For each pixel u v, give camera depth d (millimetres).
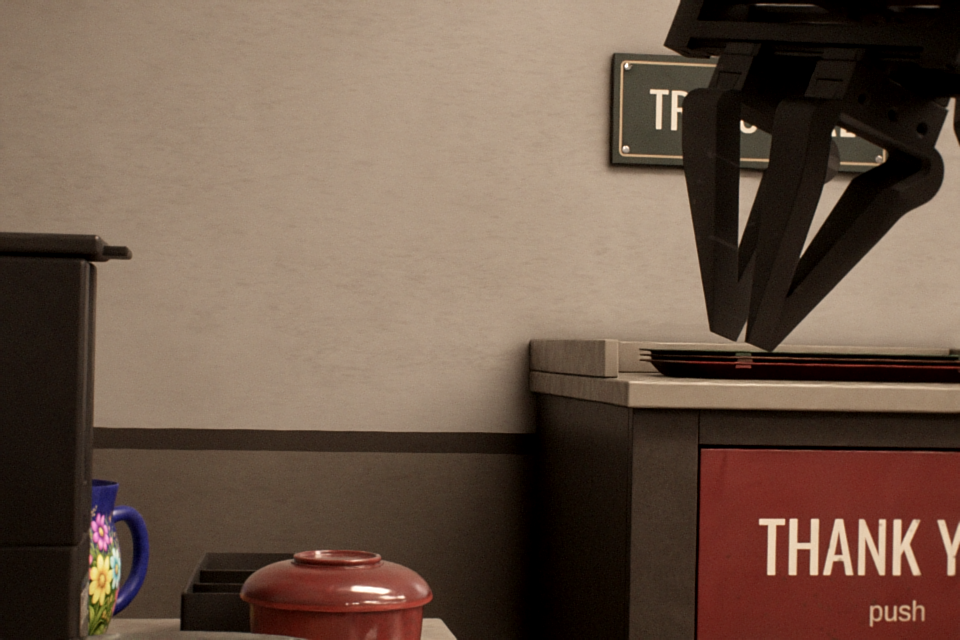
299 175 2497
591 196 2557
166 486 2467
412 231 2519
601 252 2558
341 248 2505
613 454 2038
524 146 2543
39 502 993
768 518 1972
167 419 2468
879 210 538
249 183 2487
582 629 2187
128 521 1255
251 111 2488
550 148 2549
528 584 2538
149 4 2470
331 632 1001
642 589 1947
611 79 2562
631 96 2551
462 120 2531
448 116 2528
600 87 2560
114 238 2460
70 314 997
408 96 2520
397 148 2517
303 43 2500
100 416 2455
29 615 992
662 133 2557
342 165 2506
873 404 1965
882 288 2618
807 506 1978
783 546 1974
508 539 2535
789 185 527
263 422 2487
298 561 1040
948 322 2632
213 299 2478
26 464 993
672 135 2559
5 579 990
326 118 2503
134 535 1263
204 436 2475
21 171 2443
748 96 567
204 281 2477
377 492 2509
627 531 1959
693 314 2577
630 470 1952
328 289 2501
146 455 2463
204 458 2475
